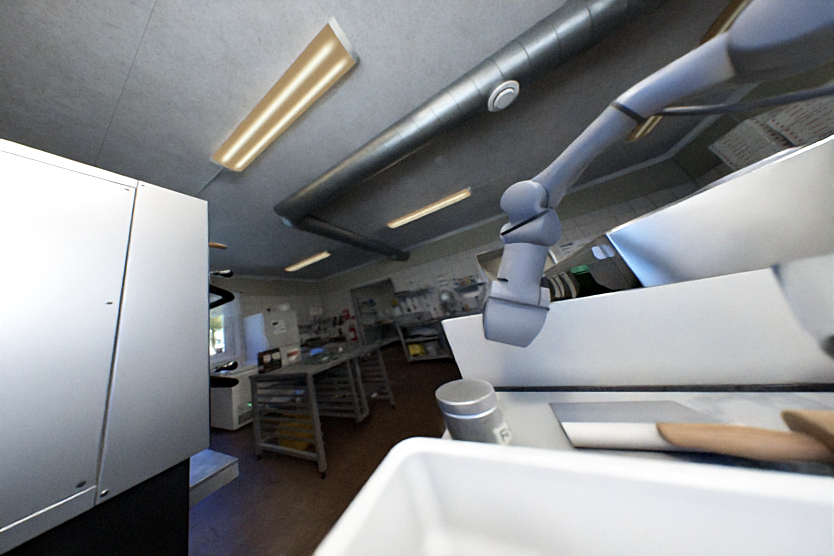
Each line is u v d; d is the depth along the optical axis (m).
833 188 0.264
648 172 2.622
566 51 0.979
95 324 0.369
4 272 0.321
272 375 1.551
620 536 0.122
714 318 0.293
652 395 0.289
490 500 0.155
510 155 1.995
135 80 0.960
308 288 5.086
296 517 0.978
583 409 0.283
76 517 0.293
